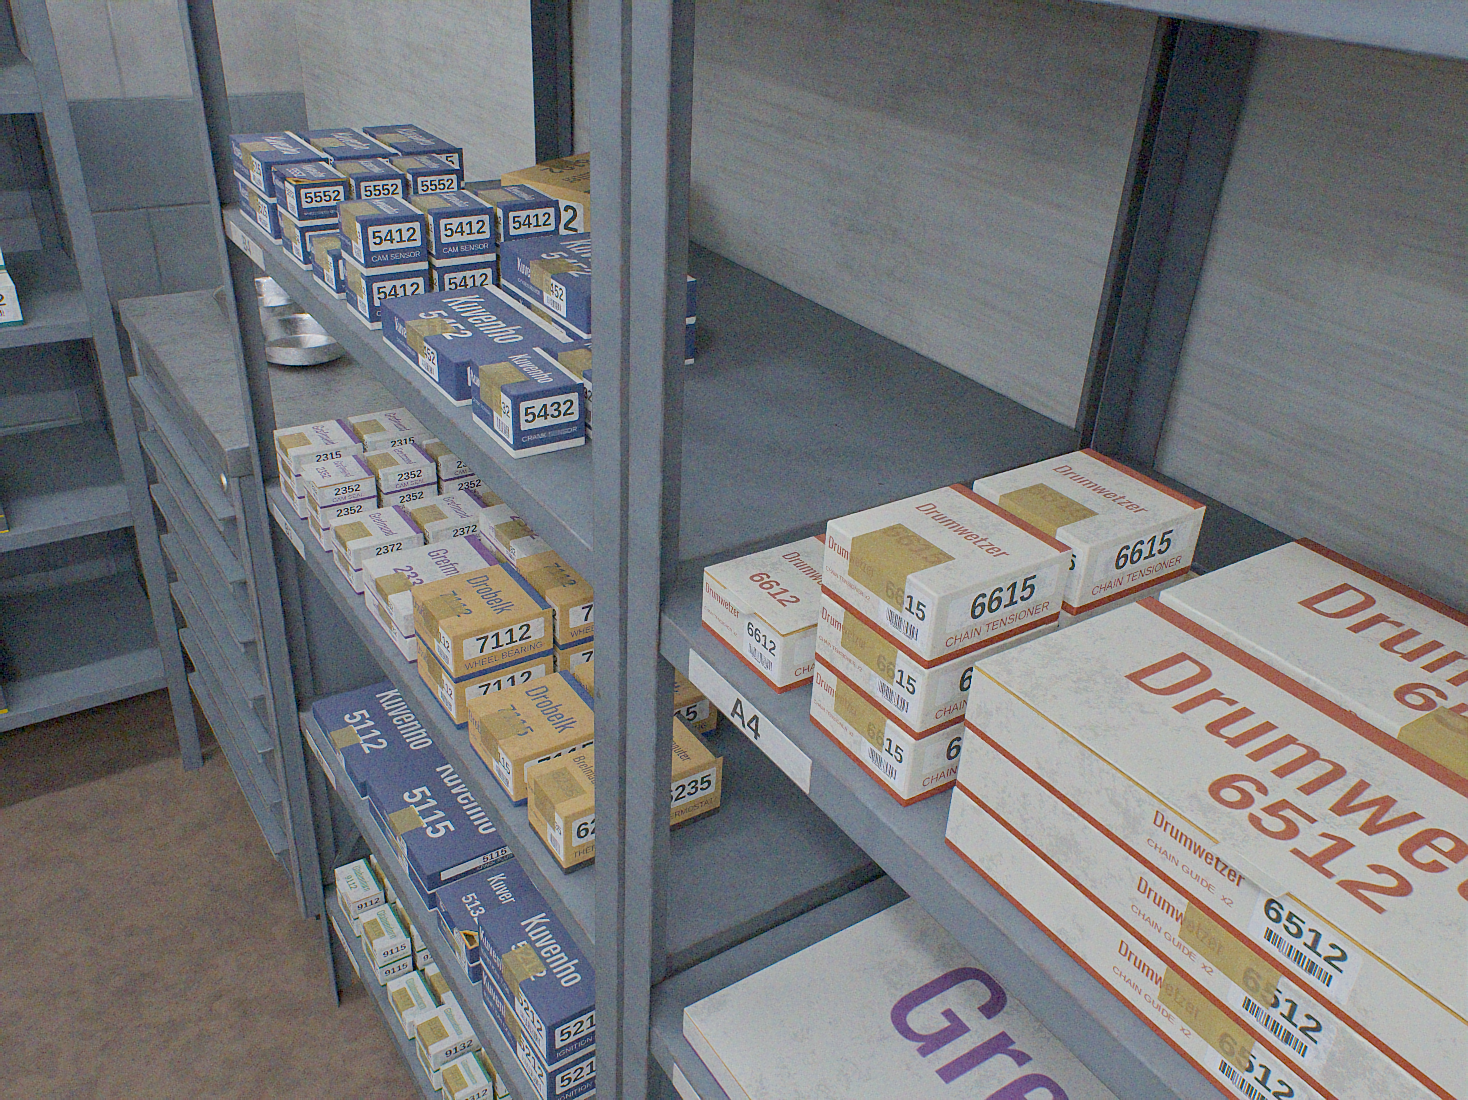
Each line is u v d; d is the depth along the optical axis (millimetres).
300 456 1540
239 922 2263
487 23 1812
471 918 1421
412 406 1068
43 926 2237
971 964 971
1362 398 844
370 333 1153
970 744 568
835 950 975
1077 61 972
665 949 967
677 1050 924
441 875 1489
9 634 2581
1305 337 868
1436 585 833
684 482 924
